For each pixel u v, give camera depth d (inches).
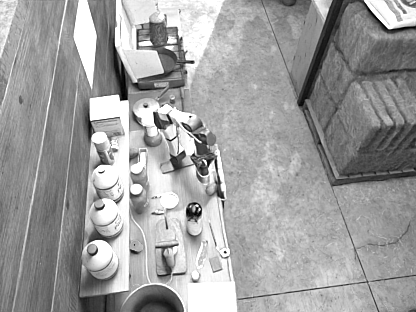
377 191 117.47
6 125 30.79
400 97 98.40
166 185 77.95
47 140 40.31
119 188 51.89
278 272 101.49
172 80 95.60
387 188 118.18
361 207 113.95
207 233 71.78
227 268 67.83
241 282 99.66
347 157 106.63
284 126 132.61
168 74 99.27
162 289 58.02
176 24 115.02
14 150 31.87
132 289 63.23
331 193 116.65
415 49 96.12
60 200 42.78
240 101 139.44
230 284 65.99
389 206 114.38
